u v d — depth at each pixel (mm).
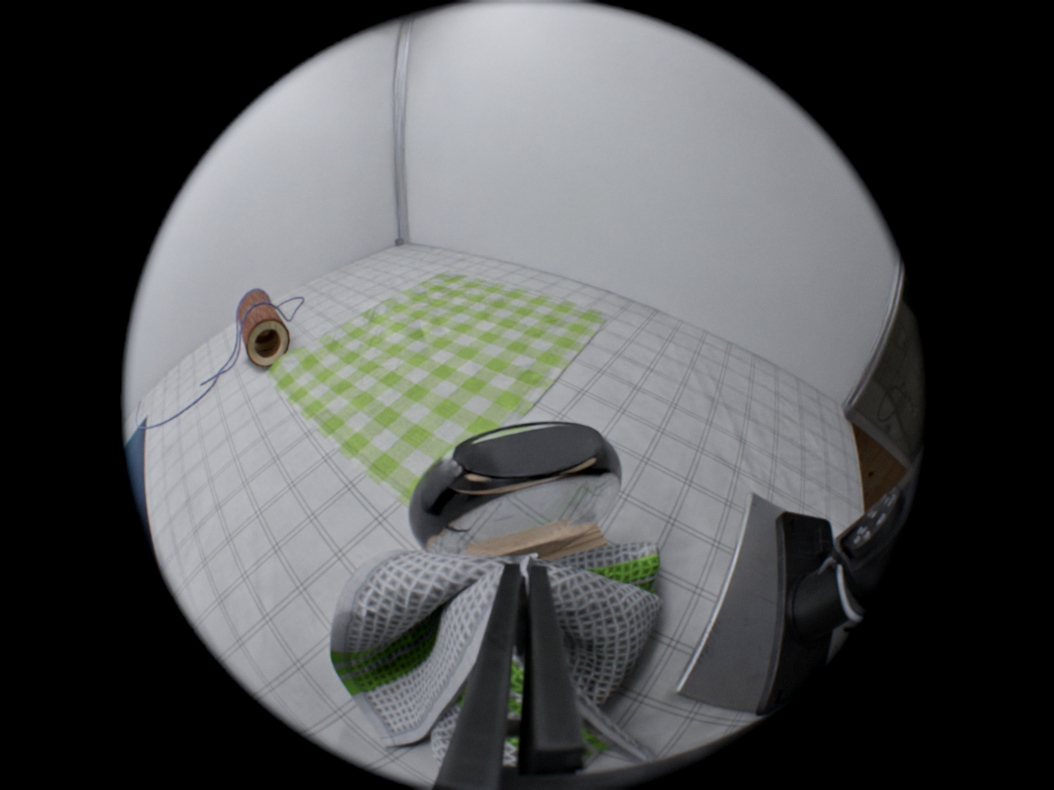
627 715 120
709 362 402
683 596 183
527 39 298
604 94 329
